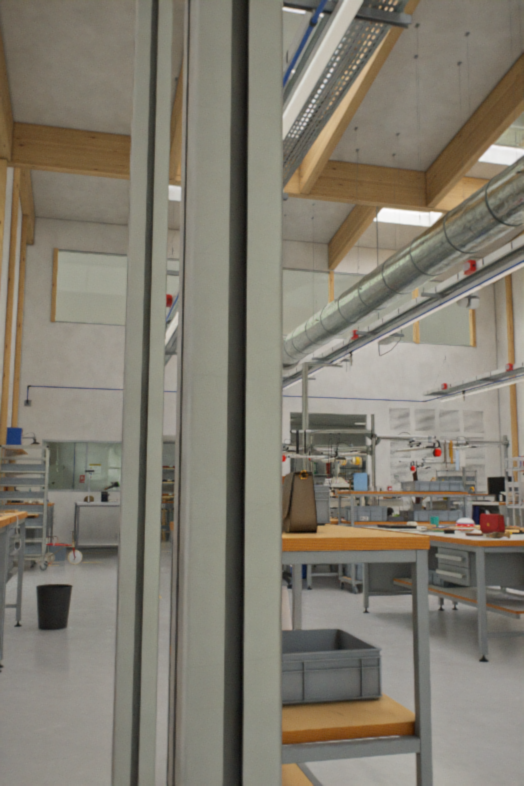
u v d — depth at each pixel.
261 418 0.299
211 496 0.290
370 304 10.668
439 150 11.071
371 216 13.910
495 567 4.892
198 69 0.313
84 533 14.174
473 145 10.194
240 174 0.323
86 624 5.908
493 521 5.503
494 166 11.534
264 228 0.310
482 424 16.579
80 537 14.147
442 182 11.054
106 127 10.308
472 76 9.486
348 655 1.760
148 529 0.732
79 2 8.130
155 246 0.771
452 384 14.706
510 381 13.416
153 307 0.762
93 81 9.381
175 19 8.409
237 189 0.322
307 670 1.729
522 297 15.998
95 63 9.066
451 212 8.153
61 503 14.142
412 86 9.643
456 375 16.579
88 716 3.457
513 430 15.977
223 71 0.315
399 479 15.915
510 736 3.197
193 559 0.285
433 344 16.560
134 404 0.745
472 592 5.683
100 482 18.735
